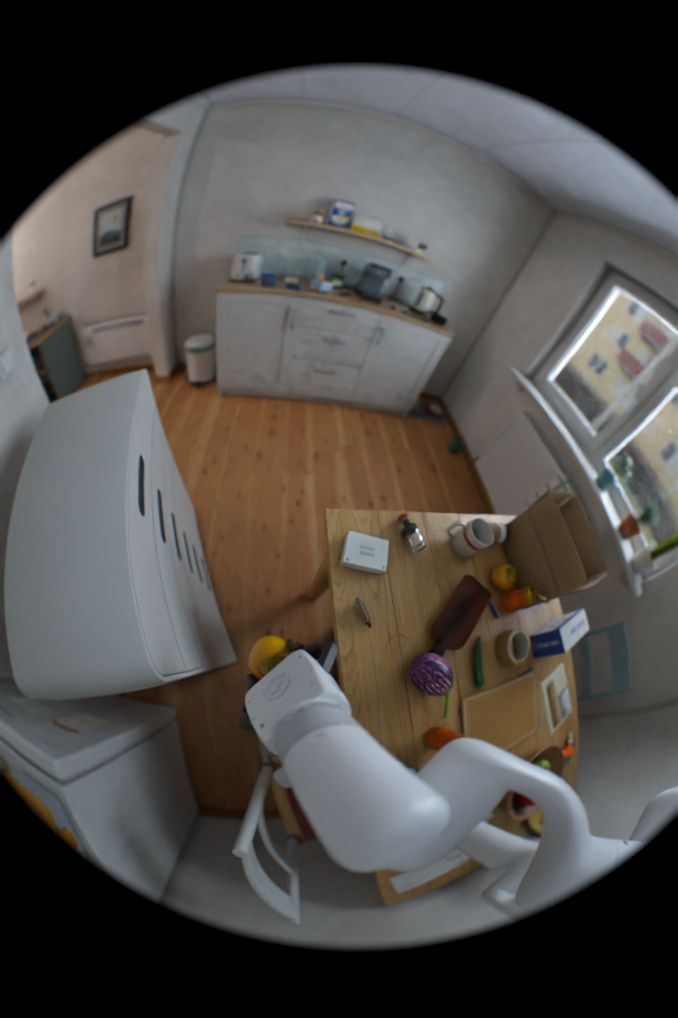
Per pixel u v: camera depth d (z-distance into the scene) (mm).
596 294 787
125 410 423
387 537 628
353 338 1474
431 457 2024
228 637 980
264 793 310
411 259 1293
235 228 896
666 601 549
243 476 1428
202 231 827
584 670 710
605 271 607
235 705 825
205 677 847
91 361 1246
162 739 483
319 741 125
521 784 78
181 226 721
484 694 465
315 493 1519
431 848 55
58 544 244
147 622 289
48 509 255
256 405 1761
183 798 377
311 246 1150
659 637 530
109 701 481
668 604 533
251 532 1277
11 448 287
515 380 1595
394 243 1073
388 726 394
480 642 529
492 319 1706
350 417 1981
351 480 1650
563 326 1094
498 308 1608
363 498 1604
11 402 237
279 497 1432
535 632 596
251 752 719
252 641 1008
